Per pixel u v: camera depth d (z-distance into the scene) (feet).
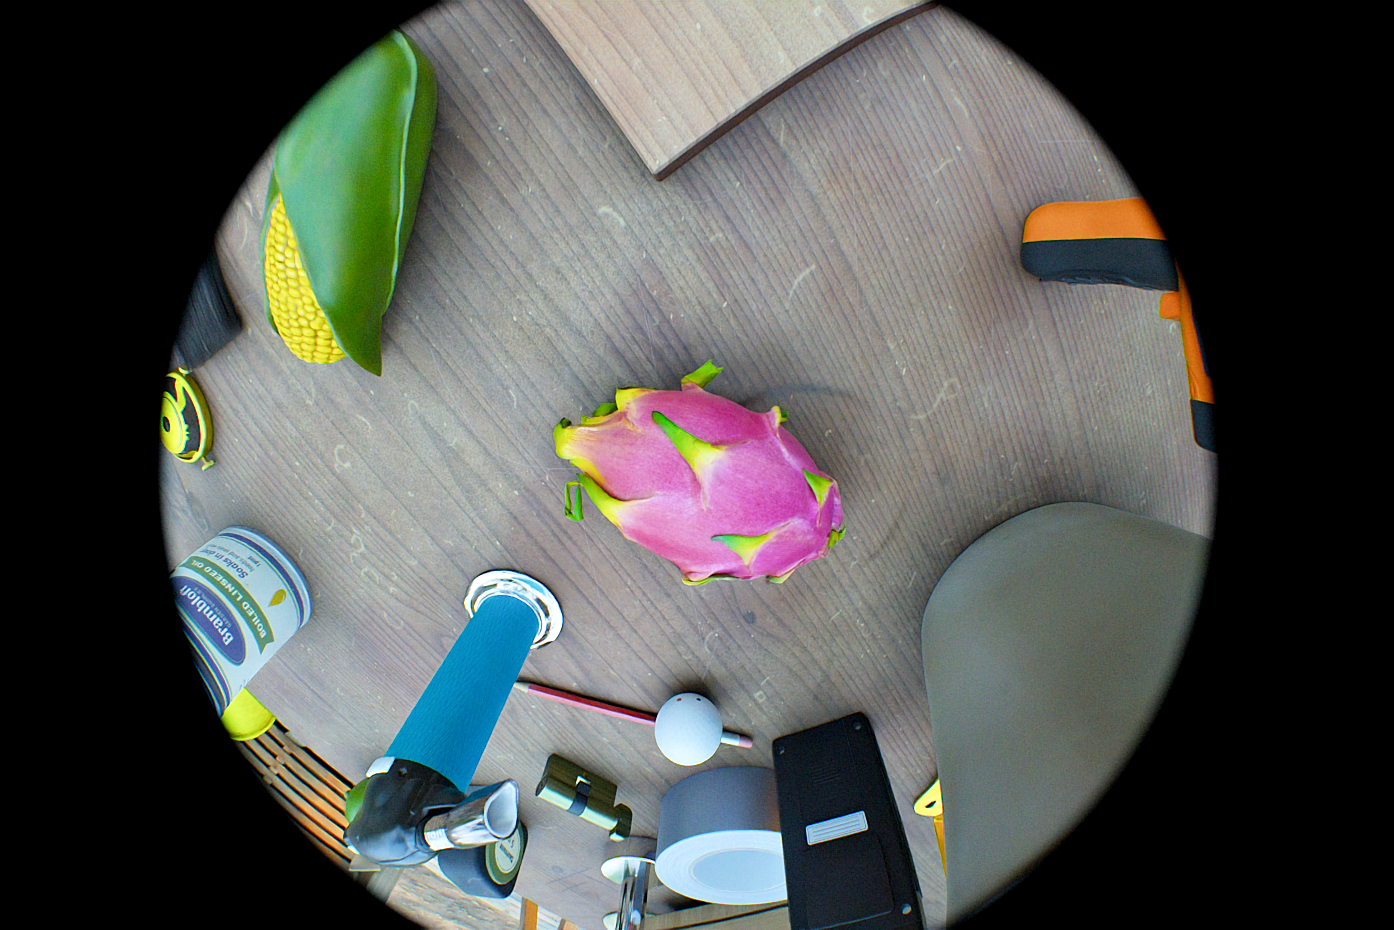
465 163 0.597
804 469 0.559
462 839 0.414
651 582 0.867
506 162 0.596
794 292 0.651
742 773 1.062
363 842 0.463
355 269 0.524
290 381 0.738
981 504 0.770
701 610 0.888
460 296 0.673
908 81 0.531
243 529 0.862
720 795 1.020
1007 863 0.361
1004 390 0.689
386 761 0.532
